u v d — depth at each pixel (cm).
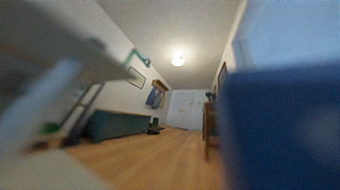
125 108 155.0
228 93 32.6
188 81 297.8
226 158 34.5
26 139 31.1
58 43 33.9
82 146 72.0
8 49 52.4
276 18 102.2
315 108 21.7
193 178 52.4
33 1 20.2
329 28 104.4
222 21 109.4
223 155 41.4
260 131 24.3
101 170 48.1
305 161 19.0
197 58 181.0
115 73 54.9
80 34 27.9
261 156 22.2
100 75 62.3
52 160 49.0
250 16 83.6
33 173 39.0
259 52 150.7
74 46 34.3
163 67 233.5
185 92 377.1
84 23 97.7
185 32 130.1
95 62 44.6
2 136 27.0
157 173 52.2
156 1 99.3
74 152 61.7
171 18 114.2
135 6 106.9
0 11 23.9
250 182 21.1
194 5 98.0
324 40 117.9
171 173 54.1
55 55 43.4
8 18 25.8
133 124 124.0
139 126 137.3
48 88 35.0
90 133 88.2
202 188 45.7
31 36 32.1
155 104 232.0
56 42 33.5
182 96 375.6
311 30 108.9
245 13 81.9
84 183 37.7
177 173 55.0
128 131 115.6
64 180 37.7
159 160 67.5
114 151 71.4
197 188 45.2
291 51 140.4
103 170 48.3
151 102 204.0
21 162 44.3
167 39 146.4
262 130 24.2
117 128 100.5
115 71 51.9
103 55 37.5
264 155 22.0
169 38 144.0
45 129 61.1
